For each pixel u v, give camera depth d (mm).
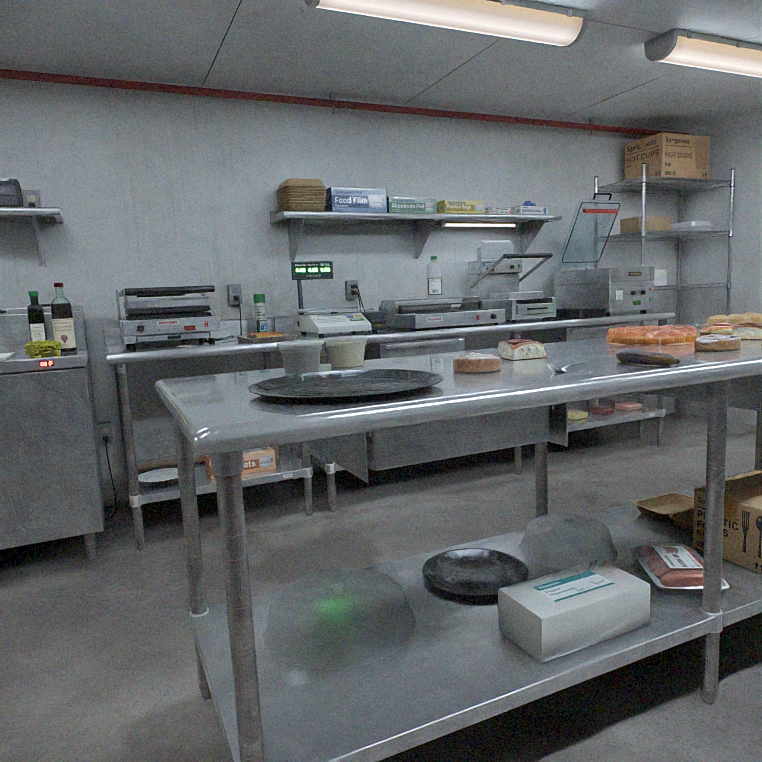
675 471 3496
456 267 4074
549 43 2689
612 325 3741
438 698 1250
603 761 1386
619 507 2279
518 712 1561
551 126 4134
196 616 1624
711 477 1471
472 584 1726
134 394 3323
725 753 1393
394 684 1302
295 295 3637
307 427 975
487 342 4243
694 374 1335
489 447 1377
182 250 3345
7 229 2997
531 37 2604
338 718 1205
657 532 2033
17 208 2753
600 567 1562
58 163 3056
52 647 1968
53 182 3056
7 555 2739
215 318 2875
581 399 1215
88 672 1822
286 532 2854
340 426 998
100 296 3201
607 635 1422
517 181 4201
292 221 3519
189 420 1007
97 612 2182
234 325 3479
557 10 2551
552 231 4371
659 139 4174
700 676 1562
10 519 2402
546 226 4344
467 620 1543
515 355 1615
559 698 1606
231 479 967
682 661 1738
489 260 3845
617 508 2269
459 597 1661
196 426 946
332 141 3628
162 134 3240
